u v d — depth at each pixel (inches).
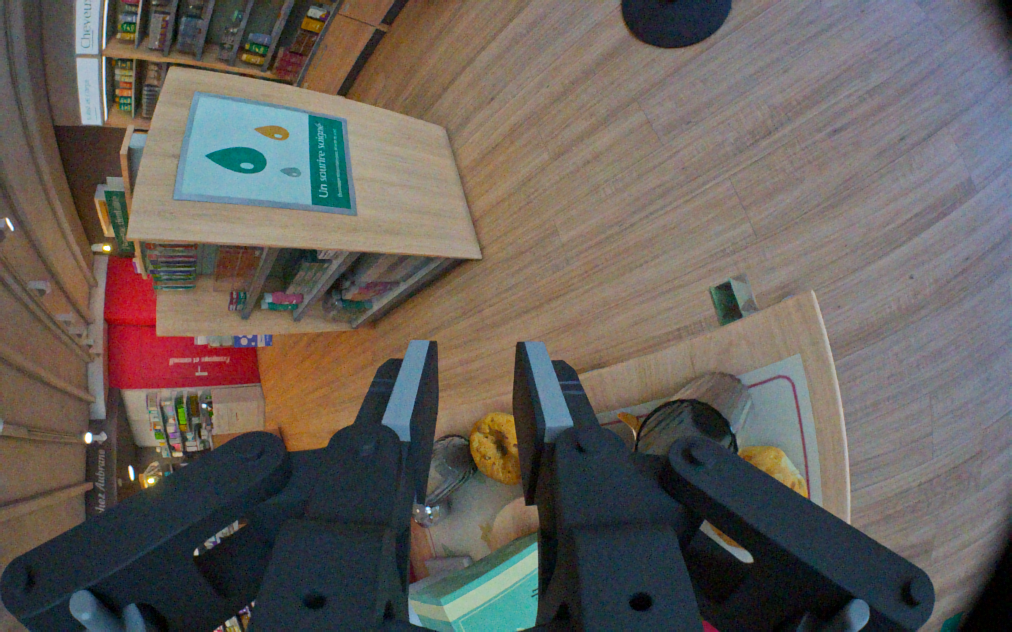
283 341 163.94
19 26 30.38
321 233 45.18
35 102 58.14
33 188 70.77
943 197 12.42
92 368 139.49
